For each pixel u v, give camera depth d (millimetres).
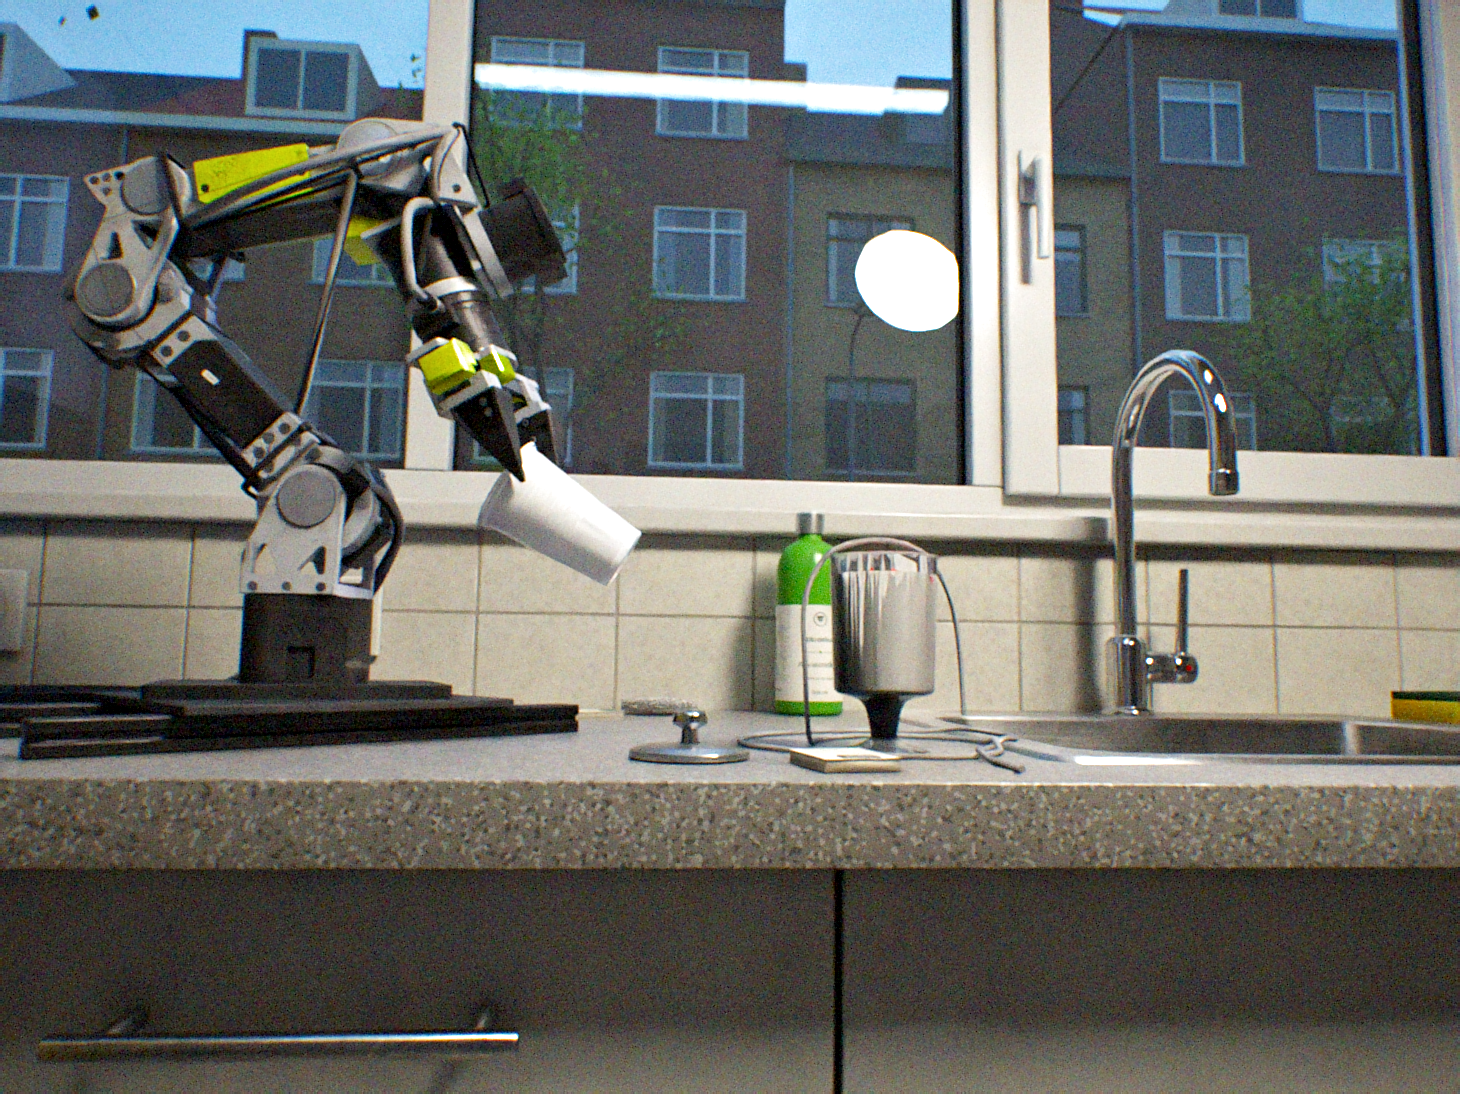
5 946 461
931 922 495
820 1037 484
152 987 464
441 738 654
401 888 477
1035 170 1192
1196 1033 499
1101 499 1222
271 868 436
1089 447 1206
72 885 466
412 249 686
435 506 1049
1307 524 1124
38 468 1128
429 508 1048
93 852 431
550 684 1063
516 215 690
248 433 664
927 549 1111
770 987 485
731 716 953
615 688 1070
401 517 696
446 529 1073
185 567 1047
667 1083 477
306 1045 426
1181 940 503
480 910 479
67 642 1030
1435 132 1312
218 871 471
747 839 453
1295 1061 501
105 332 672
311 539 650
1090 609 1118
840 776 479
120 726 525
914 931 493
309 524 649
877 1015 488
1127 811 468
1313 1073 501
